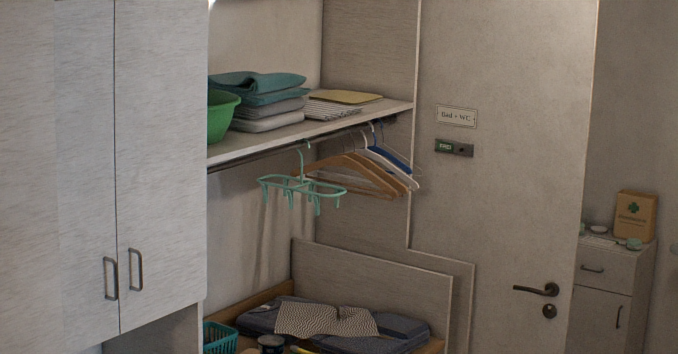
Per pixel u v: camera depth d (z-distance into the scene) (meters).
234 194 3.388
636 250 4.481
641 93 4.607
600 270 4.522
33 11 1.813
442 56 3.502
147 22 2.350
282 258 3.680
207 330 3.346
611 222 4.800
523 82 3.358
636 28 4.563
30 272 1.908
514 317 3.531
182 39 2.462
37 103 1.860
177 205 2.547
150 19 2.357
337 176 3.732
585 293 4.581
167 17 2.404
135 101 2.362
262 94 2.961
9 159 1.823
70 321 2.289
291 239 3.702
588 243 4.579
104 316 2.383
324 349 3.271
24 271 1.895
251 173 3.447
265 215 3.552
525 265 3.473
